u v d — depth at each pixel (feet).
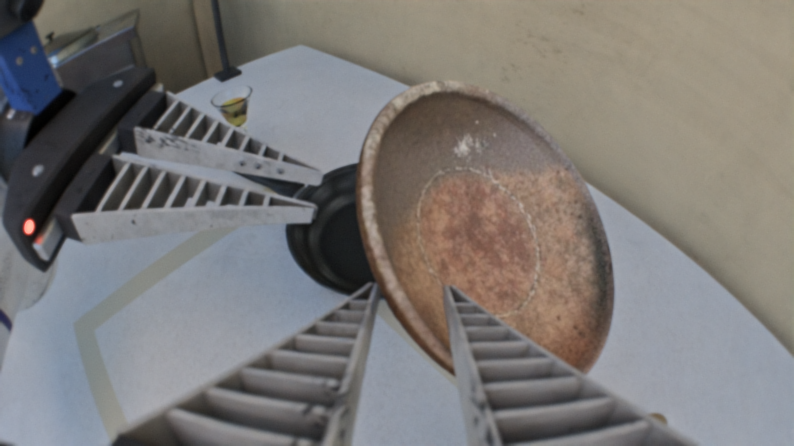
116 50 2.199
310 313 1.117
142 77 0.459
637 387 0.936
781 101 0.704
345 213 1.411
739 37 0.742
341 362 0.244
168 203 0.368
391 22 2.212
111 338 0.939
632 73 1.278
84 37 2.082
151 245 1.251
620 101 1.411
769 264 1.030
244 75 2.400
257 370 0.218
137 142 0.428
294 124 1.879
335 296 1.167
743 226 1.118
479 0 1.651
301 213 0.462
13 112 0.249
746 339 1.003
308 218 0.474
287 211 0.450
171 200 0.373
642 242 1.403
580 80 1.520
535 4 1.438
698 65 0.985
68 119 0.331
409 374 0.996
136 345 0.945
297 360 0.245
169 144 0.443
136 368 0.888
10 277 0.432
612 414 0.178
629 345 1.051
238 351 0.998
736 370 0.908
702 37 0.894
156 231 0.376
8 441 0.477
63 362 0.813
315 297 1.159
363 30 2.453
